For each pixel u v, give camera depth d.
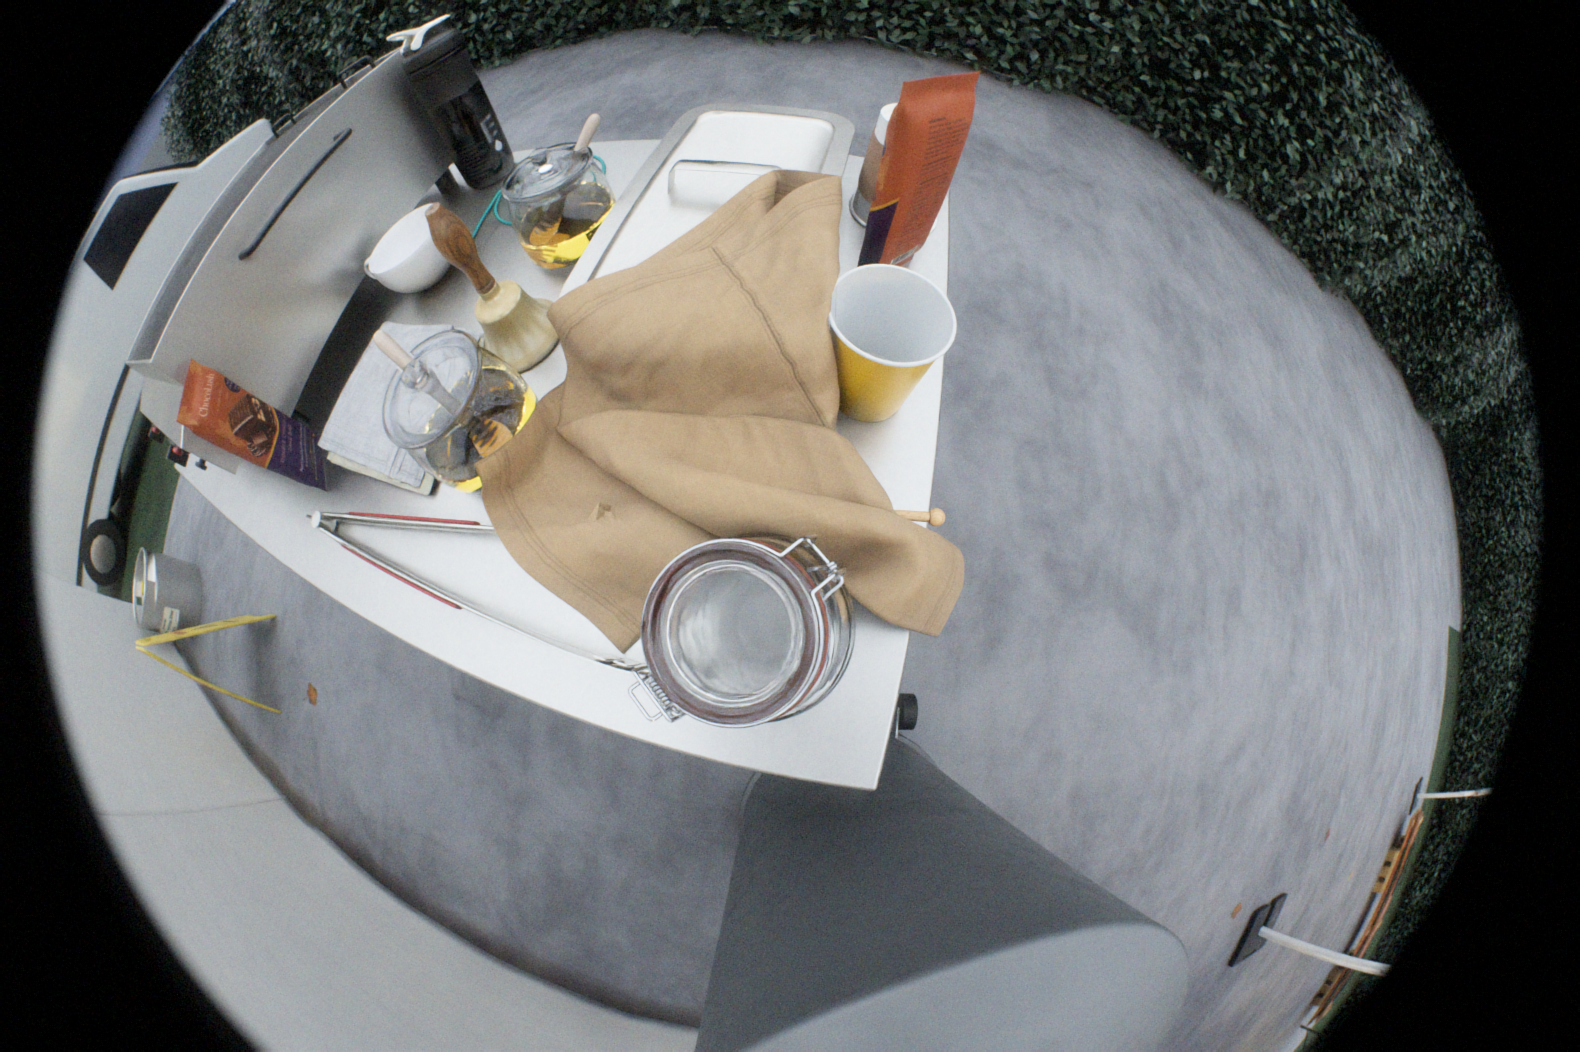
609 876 0.820
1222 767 0.868
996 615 1.003
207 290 0.133
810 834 0.447
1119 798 0.870
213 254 0.123
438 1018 0.329
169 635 0.432
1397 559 1.058
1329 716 0.867
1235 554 1.049
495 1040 0.354
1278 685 0.926
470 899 0.758
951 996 0.159
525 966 0.708
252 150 0.987
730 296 0.264
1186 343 1.268
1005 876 0.267
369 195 0.288
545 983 0.616
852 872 0.330
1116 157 1.632
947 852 0.326
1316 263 1.540
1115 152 1.651
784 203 0.277
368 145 0.247
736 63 1.707
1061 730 0.928
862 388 0.281
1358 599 0.997
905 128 0.201
